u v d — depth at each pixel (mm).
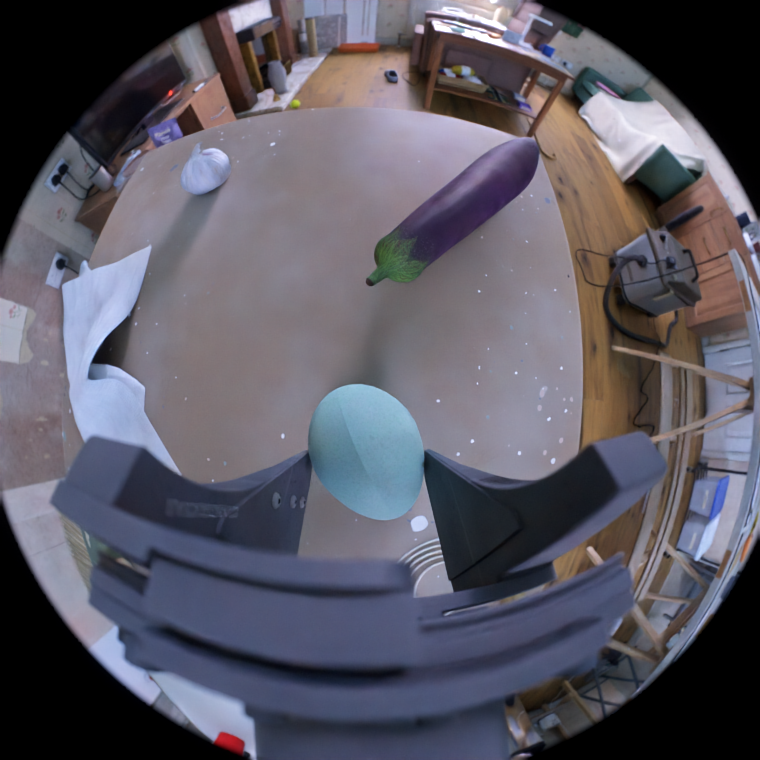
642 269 780
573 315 187
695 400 1050
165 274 168
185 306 168
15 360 259
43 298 376
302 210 180
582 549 909
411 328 177
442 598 52
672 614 901
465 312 180
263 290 173
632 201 1154
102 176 354
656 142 621
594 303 1009
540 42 476
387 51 1176
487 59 750
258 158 183
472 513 76
